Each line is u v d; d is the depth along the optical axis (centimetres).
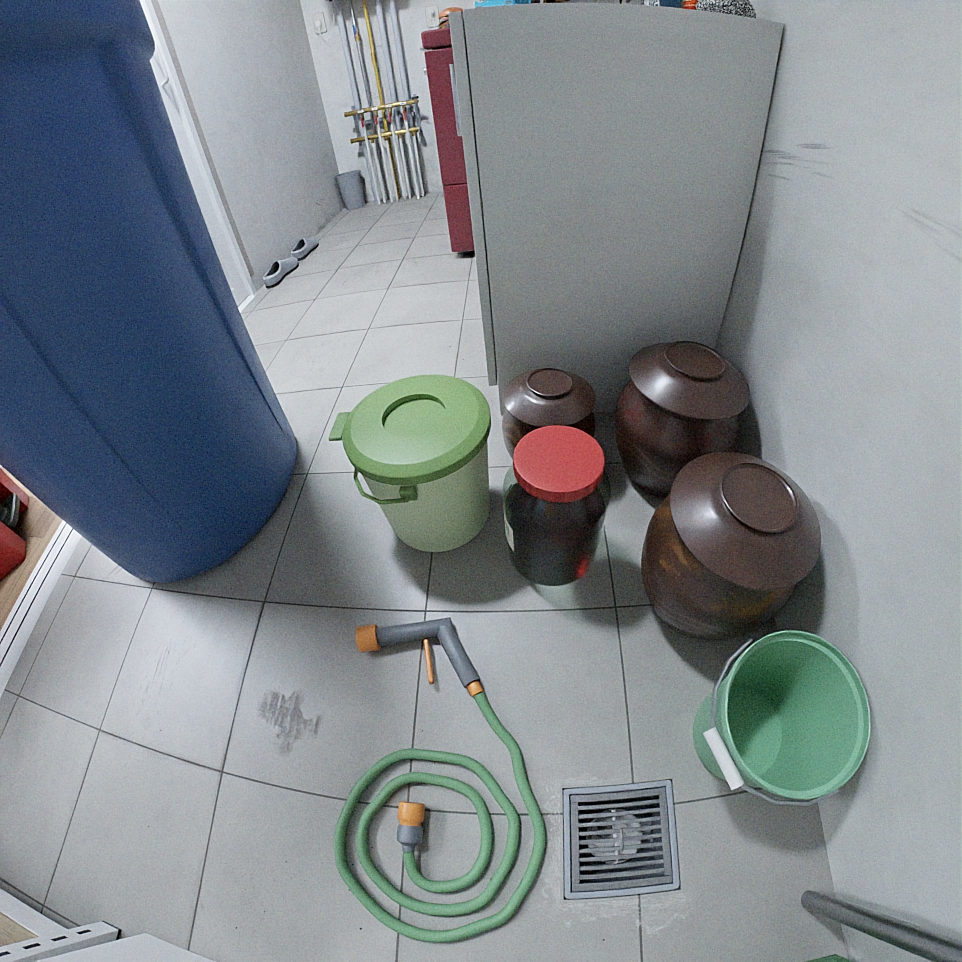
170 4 79.4
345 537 75.5
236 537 71.0
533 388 68.6
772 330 55.6
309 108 186.3
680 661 55.4
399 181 245.9
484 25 38.2
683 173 52.1
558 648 59.2
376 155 222.8
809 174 38.9
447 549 71.3
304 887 38.0
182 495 58.6
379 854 41.4
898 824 25.4
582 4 35.4
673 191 54.5
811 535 40.8
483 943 33.5
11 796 40.8
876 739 31.4
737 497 43.2
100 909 32.5
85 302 36.0
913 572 30.2
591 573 66.8
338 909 36.4
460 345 113.8
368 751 50.9
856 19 23.6
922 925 19.2
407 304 134.3
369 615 65.1
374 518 77.8
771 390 58.1
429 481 54.9
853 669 35.6
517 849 41.3
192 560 66.3
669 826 40.9
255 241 158.5
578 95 45.1
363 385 105.8
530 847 41.3
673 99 43.7
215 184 125.0
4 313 28.4
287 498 82.9
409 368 108.7
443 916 36.0
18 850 35.5
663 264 64.5
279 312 144.8
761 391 61.2
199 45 97.0
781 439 56.2
